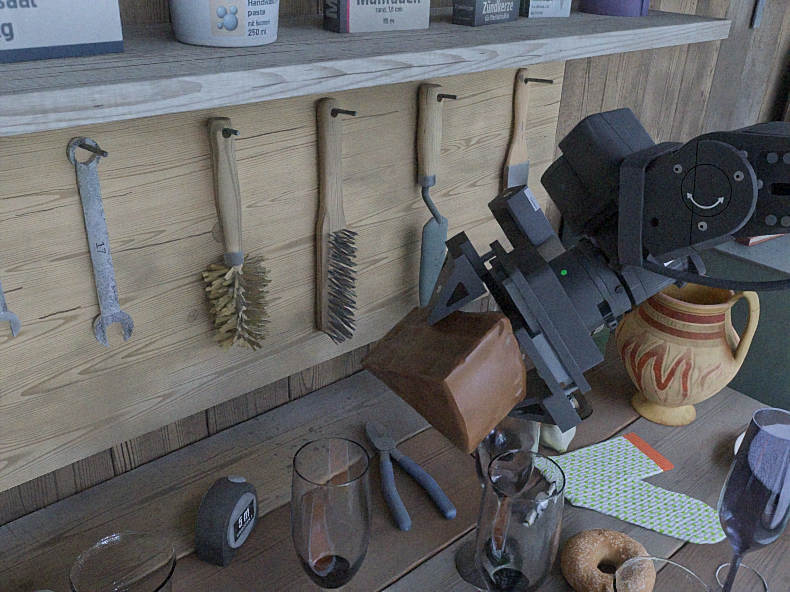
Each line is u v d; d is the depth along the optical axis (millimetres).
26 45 494
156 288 763
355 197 899
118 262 725
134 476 833
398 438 911
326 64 539
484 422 495
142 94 457
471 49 630
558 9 852
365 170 894
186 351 816
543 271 485
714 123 1495
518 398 520
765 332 1034
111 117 450
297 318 908
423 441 908
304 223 861
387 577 719
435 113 898
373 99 863
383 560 738
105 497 801
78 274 703
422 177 937
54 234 674
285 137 801
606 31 755
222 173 724
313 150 832
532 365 1074
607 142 486
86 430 769
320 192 849
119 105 450
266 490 821
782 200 405
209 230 780
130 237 724
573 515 804
